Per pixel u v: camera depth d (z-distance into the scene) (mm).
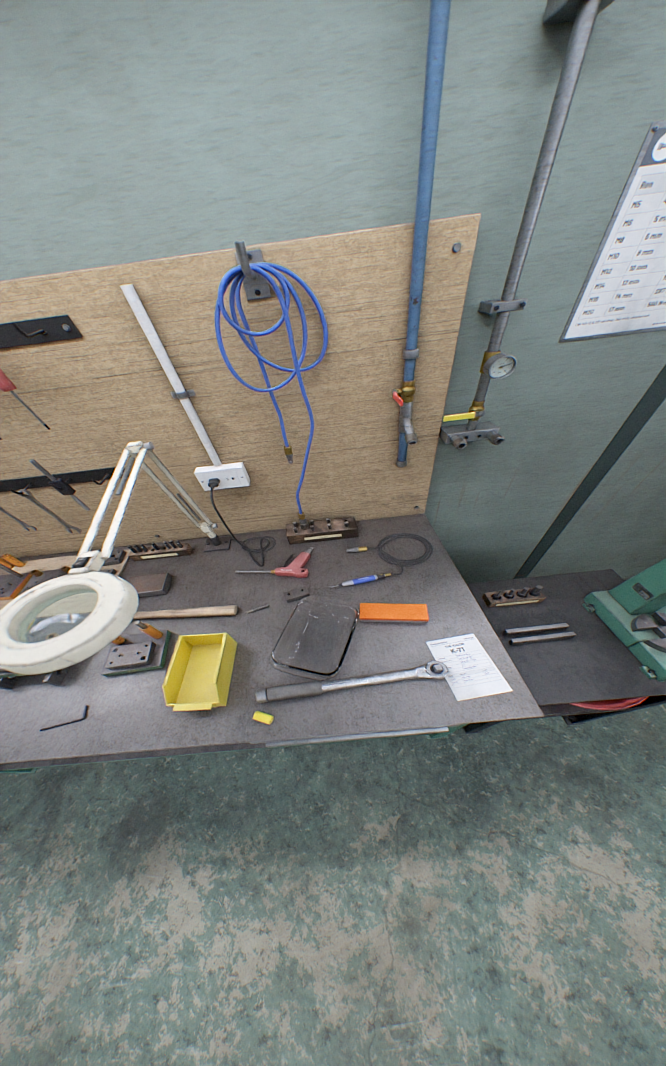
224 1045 796
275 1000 837
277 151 448
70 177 454
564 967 829
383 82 408
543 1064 735
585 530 1254
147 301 557
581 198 505
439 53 372
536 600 896
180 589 924
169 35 374
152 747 616
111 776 1263
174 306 565
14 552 1095
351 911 937
